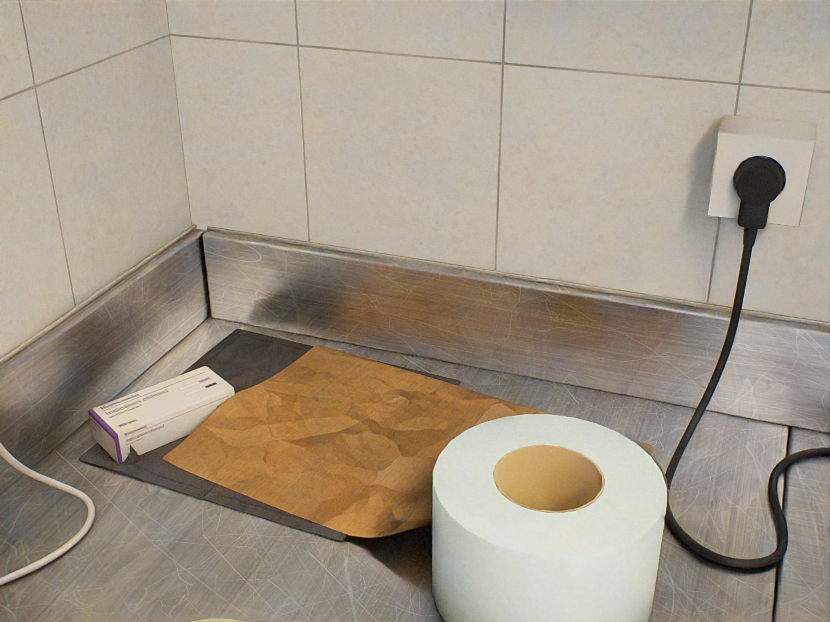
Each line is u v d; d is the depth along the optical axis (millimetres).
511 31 869
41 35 823
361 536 776
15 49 799
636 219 904
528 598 637
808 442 893
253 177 1031
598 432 734
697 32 815
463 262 987
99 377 934
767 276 884
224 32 969
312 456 874
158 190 1016
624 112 865
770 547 772
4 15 782
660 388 944
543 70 874
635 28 831
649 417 929
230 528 794
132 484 845
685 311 901
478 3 868
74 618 710
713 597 725
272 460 869
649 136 866
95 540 783
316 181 1006
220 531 791
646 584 668
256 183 1033
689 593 729
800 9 780
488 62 888
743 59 811
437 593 705
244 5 948
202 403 901
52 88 846
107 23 899
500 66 886
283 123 990
